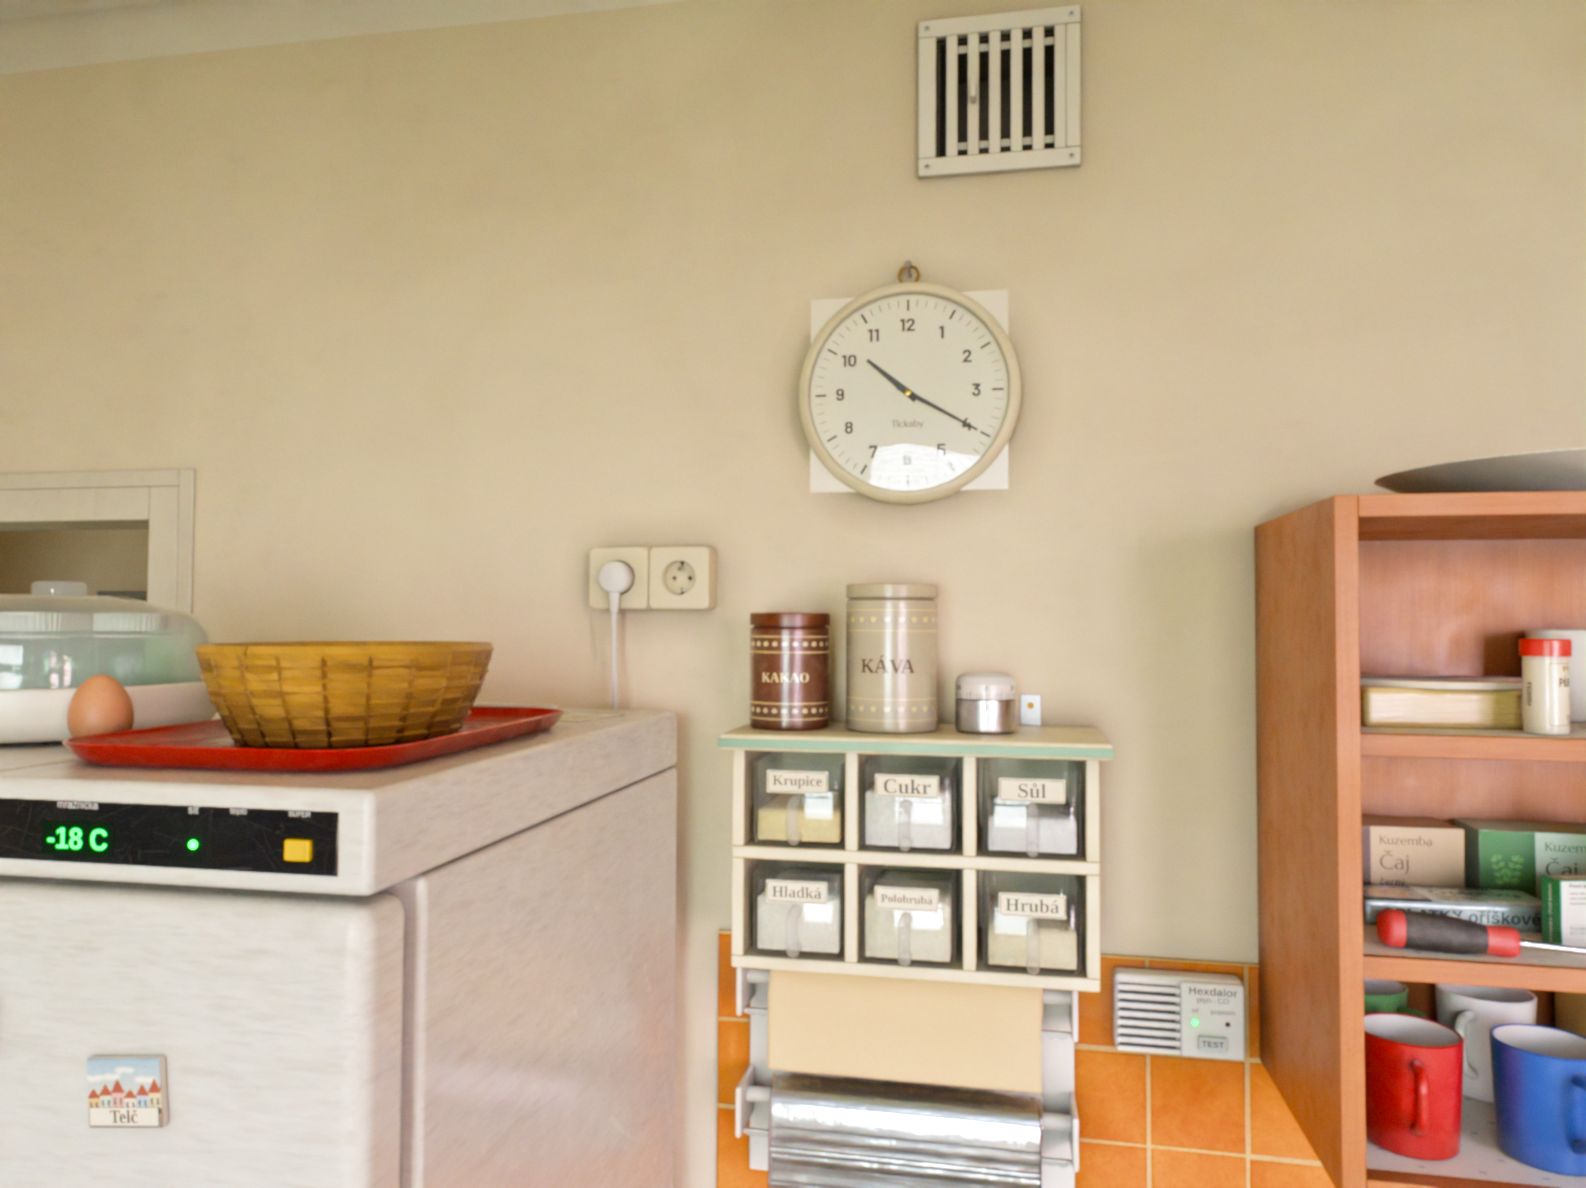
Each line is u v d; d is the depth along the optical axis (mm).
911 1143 1140
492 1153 772
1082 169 1218
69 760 761
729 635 1280
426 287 1372
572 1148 915
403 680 801
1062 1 1229
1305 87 1175
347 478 1385
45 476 1469
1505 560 1107
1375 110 1160
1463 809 1108
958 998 1134
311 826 631
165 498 1432
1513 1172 881
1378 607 1129
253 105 1429
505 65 1360
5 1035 663
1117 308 1206
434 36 1381
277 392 1408
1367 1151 914
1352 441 1154
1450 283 1141
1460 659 1113
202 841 644
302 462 1398
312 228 1406
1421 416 1142
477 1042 750
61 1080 654
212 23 1445
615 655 1255
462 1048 729
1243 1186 1147
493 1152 774
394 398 1375
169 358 1441
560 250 1338
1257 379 1175
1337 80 1169
